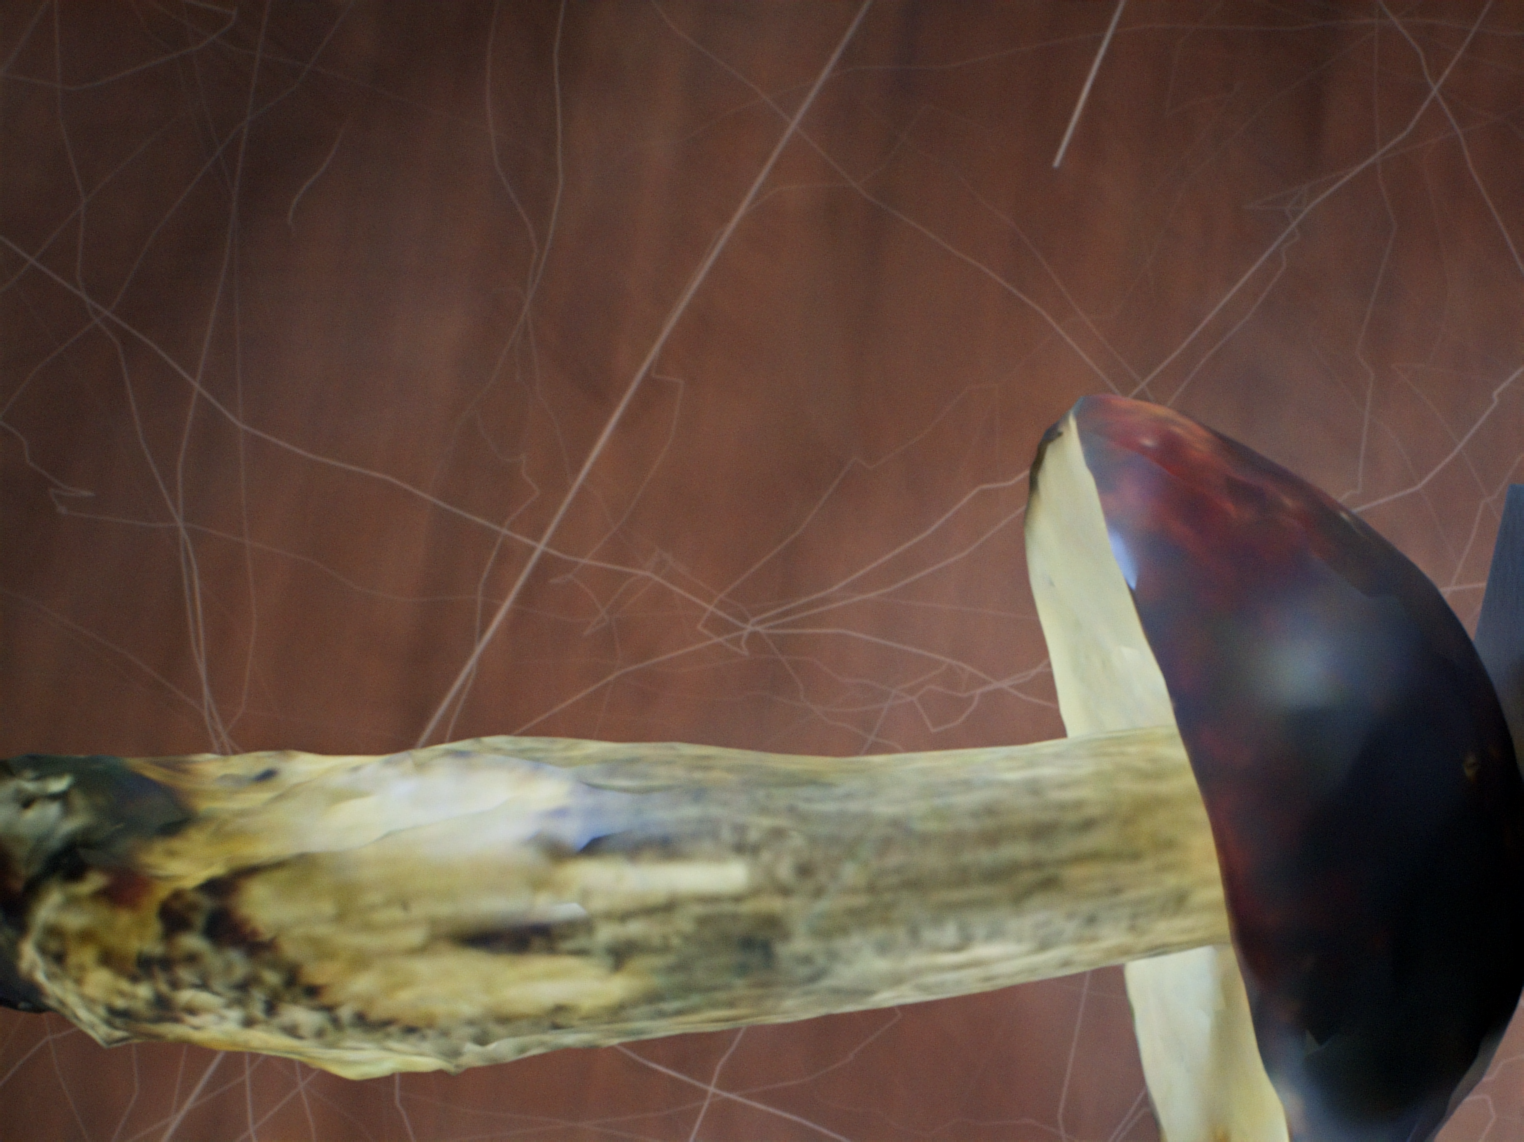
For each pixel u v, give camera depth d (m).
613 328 0.256
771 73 0.259
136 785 0.135
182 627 0.251
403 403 0.254
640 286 0.257
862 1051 0.256
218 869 0.132
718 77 0.258
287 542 0.252
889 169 0.260
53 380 0.251
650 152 0.257
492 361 0.255
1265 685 0.113
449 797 0.131
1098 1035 0.258
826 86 0.259
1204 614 0.114
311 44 0.255
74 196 0.252
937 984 0.127
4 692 0.249
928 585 0.258
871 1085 0.256
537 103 0.257
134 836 0.134
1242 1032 0.131
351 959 0.130
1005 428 0.260
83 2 0.253
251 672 0.252
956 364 0.259
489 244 0.255
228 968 0.131
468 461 0.254
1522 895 0.123
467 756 0.132
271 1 0.254
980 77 0.261
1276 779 0.113
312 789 0.134
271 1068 0.250
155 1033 0.134
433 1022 0.131
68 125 0.252
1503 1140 0.261
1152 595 0.114
